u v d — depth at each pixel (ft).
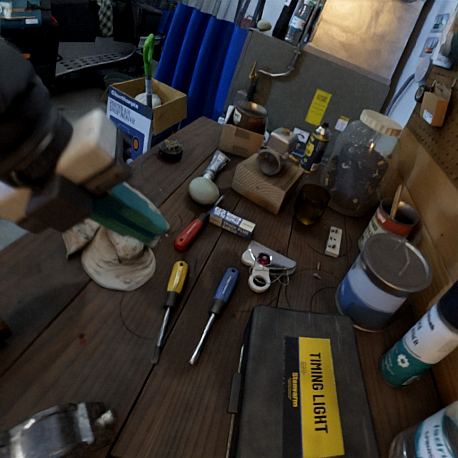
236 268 1.188
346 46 3.877
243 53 3.671
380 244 1.346
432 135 2.248
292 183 1.933
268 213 1.785
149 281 0.829
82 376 0.364
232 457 0.313
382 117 2.401
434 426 0.460
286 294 1.170
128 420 0.337
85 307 0.549
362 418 0.502
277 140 1.866
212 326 0.800
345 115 4.017
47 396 0.270
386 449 0.513
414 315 1.398
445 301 0.817
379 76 4.005
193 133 2.278
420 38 3.945
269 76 3.779
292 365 0.628
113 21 5.795
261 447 0.344
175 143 1.850
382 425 0.606
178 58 5.198
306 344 0.735
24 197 0.297
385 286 1.056
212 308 0.843
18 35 2.758
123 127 3.810
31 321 0.388
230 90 3.756
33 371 0.293
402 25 3.899
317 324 0.849
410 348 0.811
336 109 3.984
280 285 1.233
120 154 0.485
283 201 1.833
